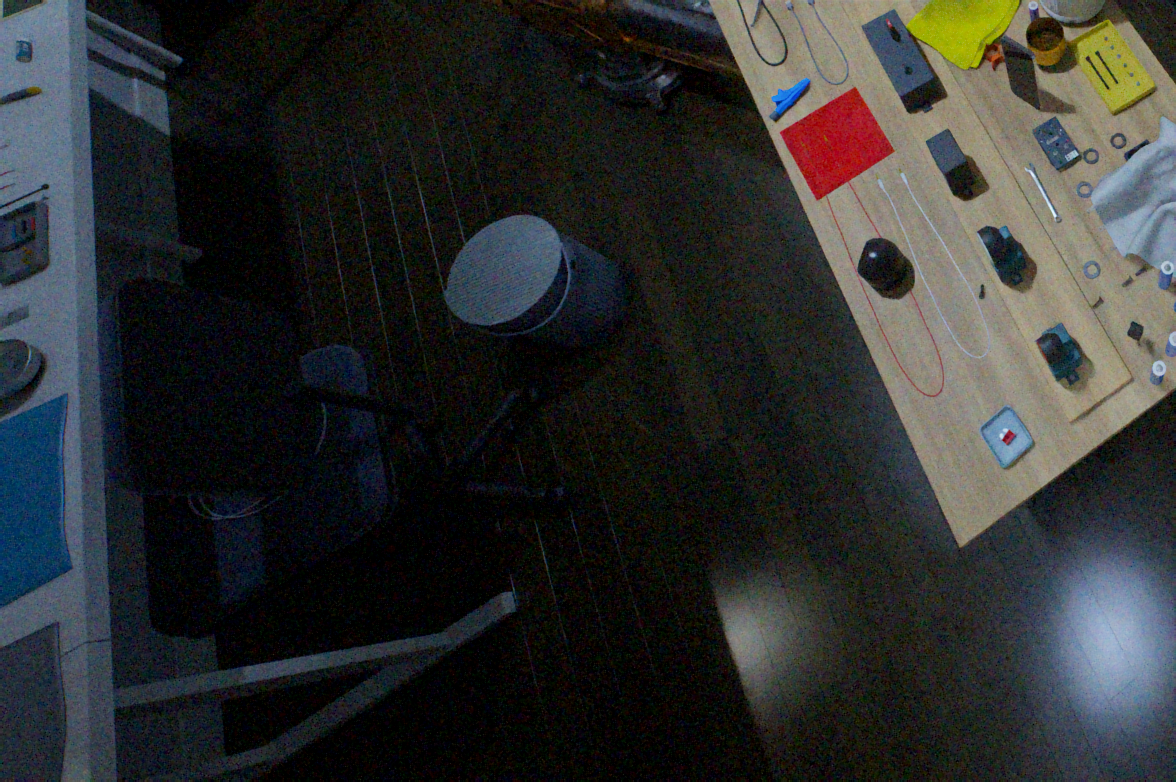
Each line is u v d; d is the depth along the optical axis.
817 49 1.195
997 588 1.564
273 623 1.514
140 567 1.451
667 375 1.733
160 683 1.027
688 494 1.628
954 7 1.227
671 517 1.609
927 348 1.000
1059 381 0.973
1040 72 1.185
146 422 0.912
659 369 1.738
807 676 1.493
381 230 1.867
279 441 1.055
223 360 1.039
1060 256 1.045
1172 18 2.183
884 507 1.625
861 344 1.771
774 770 1.429
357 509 1.178
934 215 1.080
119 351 0.925
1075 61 1.195
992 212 1.070
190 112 1.995
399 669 1.453
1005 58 1.079
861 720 1.465
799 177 1.101
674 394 1.715
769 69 1.178
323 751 1.428
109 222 1.640
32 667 0.849
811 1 1.226
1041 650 1.519
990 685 1.493
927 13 1.211
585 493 1.625
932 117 1.133
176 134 1.967
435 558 1.485
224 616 1.135
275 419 1.066
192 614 1.114
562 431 1.677
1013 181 1.091
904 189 1.096
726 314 1.795
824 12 1.225
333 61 2.069
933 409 0.967
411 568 1.559
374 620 1.519
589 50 2.100
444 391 1.708
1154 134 1.142
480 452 1.583
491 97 2.031
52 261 1.048
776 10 1.225
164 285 1.015
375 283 1.811
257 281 1.807
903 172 1.107
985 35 1.195
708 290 1.820
